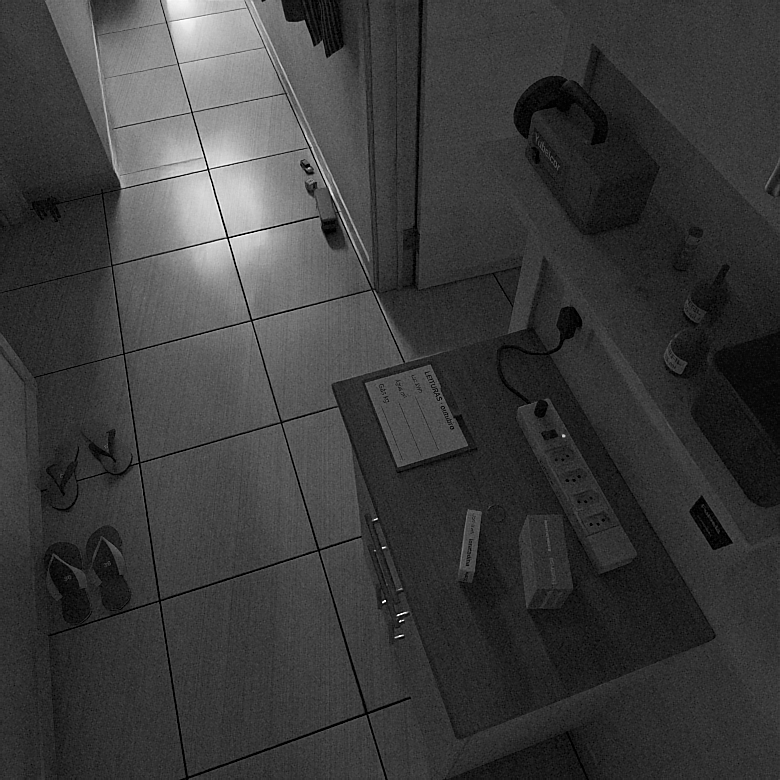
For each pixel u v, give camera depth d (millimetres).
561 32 1749
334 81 2167
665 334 648
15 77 2306
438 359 1150
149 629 1736
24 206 2610
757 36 367
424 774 1542
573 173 705
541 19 1703
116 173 2716
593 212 696
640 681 1134
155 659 1693
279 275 2452
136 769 1551
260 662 1687
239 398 2145
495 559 948
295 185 2738
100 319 2341
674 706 1057
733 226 657
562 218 743
